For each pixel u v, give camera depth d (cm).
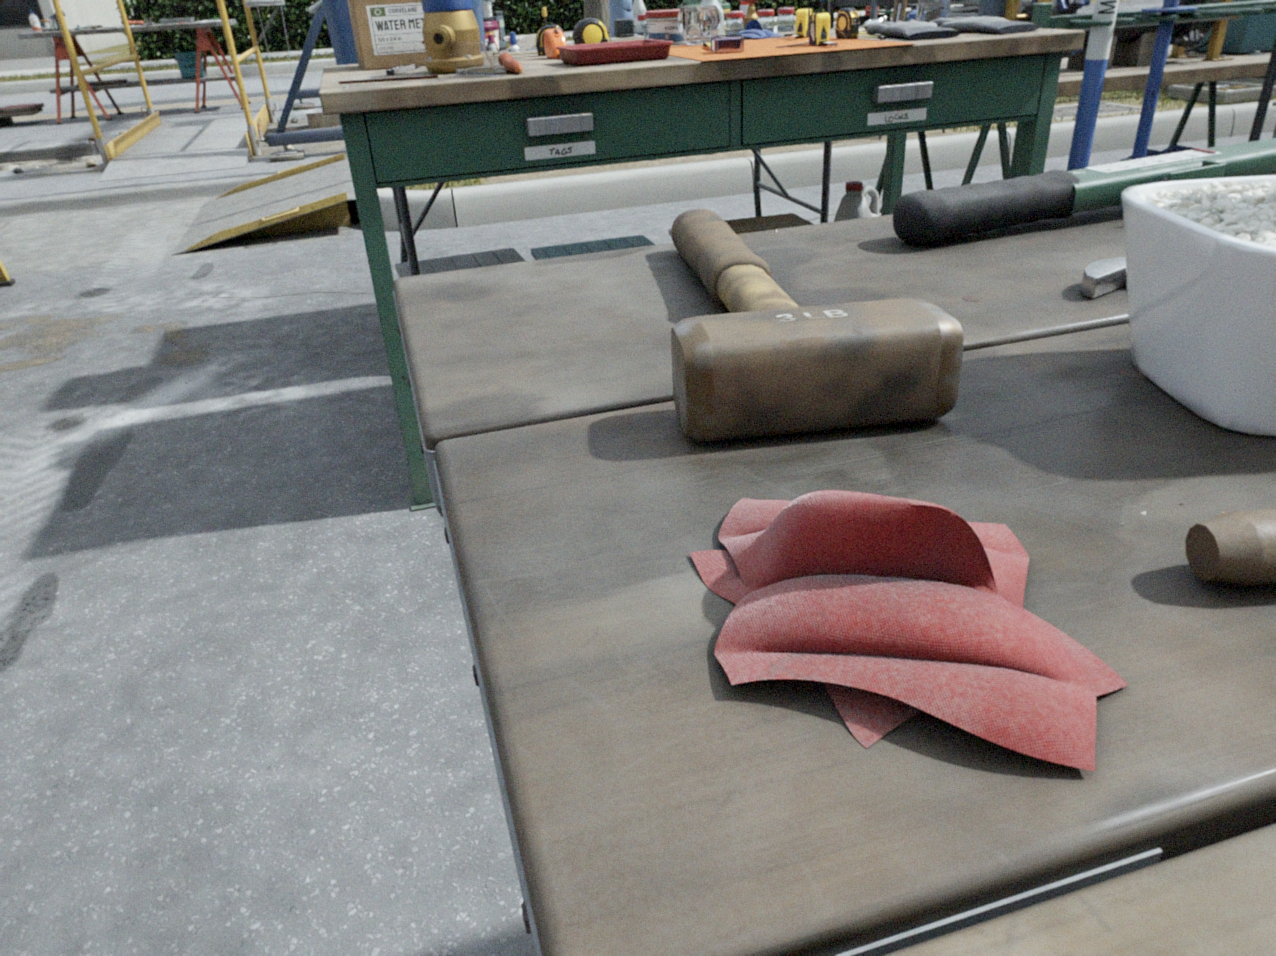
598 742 21.4
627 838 19.0
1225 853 17.9
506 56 166.2
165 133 721.9
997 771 20.0
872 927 17.4
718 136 173.5
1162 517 28.6
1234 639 23.4
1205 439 33.0
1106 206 59.6
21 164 726.3
